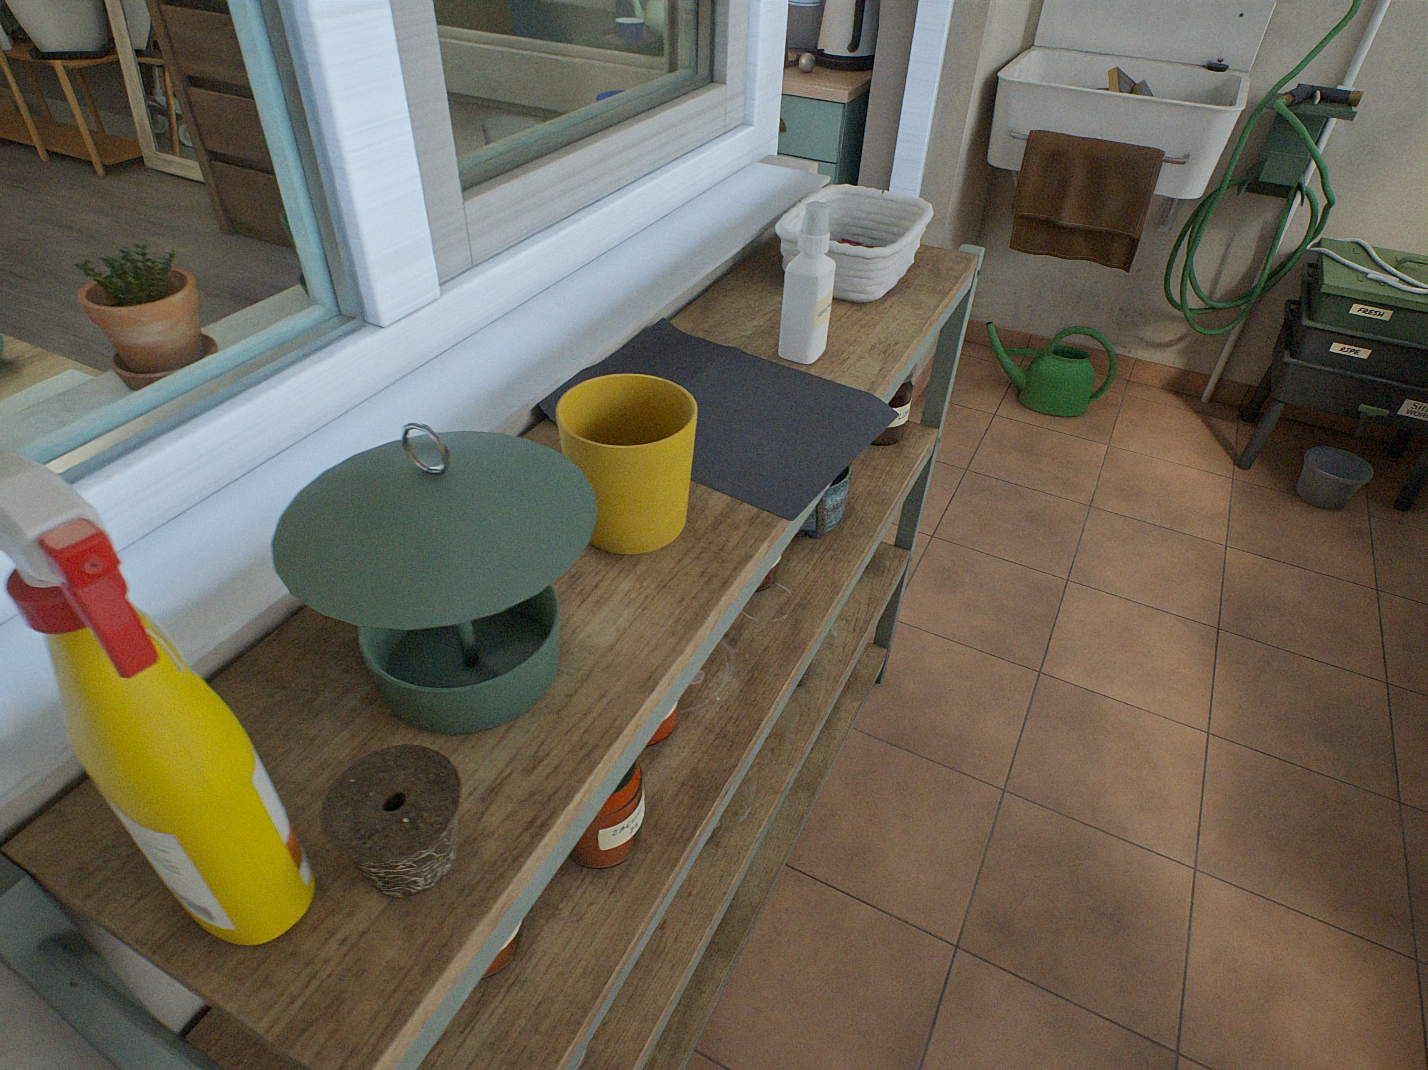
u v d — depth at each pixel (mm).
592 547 658
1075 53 2153
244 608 524
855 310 984
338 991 409
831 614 998
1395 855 1406
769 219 1045
